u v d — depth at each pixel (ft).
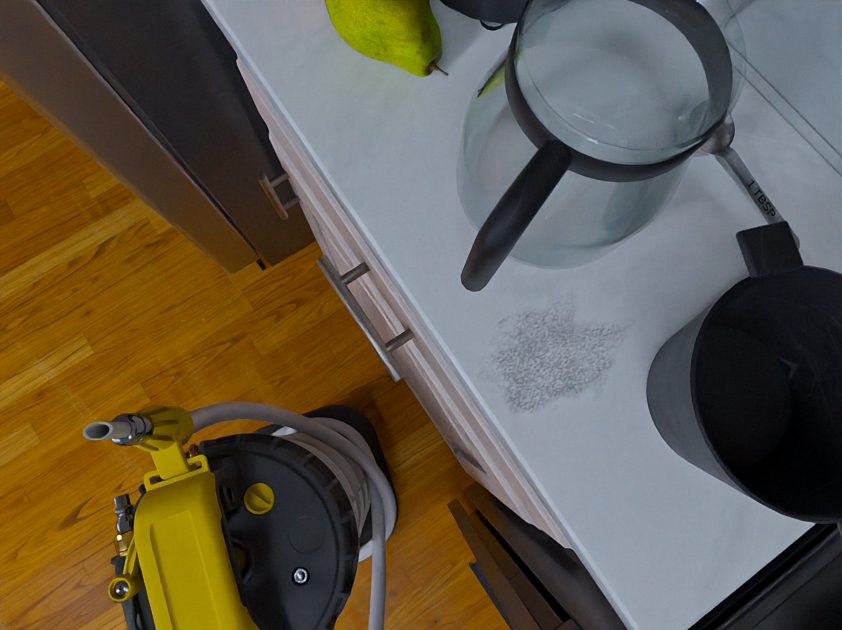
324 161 1.191
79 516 3.814
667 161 0.761
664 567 1.069
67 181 4.251
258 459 1.986
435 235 1.171
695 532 1.084
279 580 1.915
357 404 4.040
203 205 2.807
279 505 1.960
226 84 2.145
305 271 4.204
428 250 1.165
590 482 1.092
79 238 4.173
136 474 3.882
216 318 4.108
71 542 3.781
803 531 1.094
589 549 1.069
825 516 0.820
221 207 3.043
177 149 2.309
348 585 2.045
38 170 4.256
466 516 3.140
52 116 1.798
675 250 1.190
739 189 1.223
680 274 1.180
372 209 1.176
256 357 4.069
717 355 1.111
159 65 1.872
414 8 1.060
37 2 1.460
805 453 1.016
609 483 1.094
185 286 4.142
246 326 4.108
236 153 2.584
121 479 3.871
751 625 1.026
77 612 3.702
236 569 1.643
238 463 1.980
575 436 1.107
